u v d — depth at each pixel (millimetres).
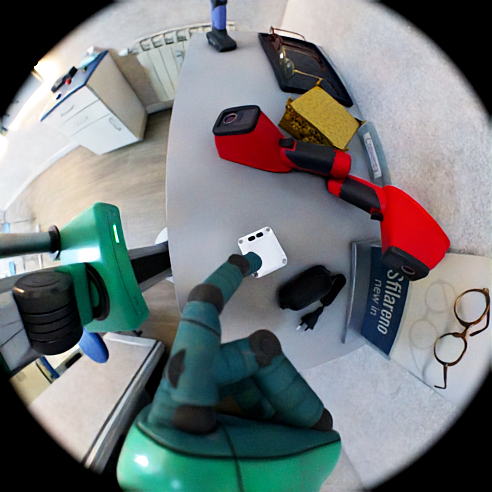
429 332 89
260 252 160
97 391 362
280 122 196
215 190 206
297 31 231
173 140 193
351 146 223
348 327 234
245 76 193
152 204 992
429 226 86
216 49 177
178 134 193
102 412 249
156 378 1075
